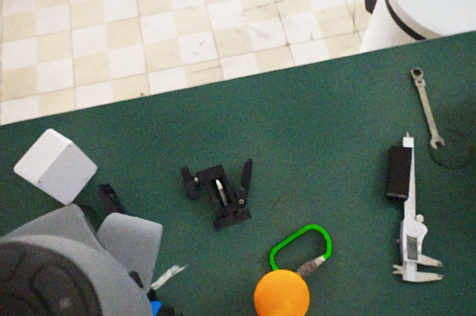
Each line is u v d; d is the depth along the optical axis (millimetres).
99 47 1784
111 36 1805
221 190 663
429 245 637
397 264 627
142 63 1746
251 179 686
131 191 684
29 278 143
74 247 164
